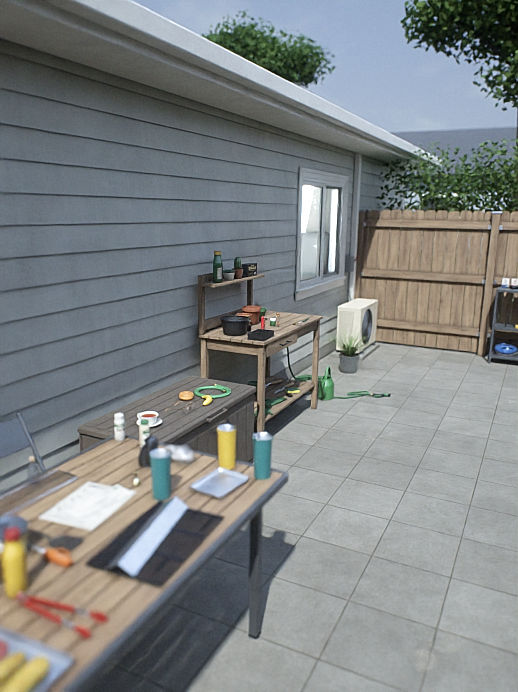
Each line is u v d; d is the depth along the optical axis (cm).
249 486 222.7
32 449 270.9
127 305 355.3
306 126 507.5
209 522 196.4
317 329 501.9
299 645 237.2
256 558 231.0
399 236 743.3
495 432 471.2
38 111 277.6
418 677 221.7
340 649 235.3
